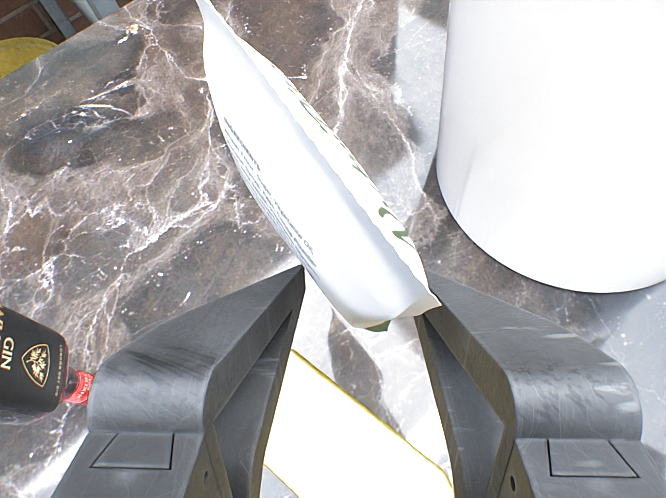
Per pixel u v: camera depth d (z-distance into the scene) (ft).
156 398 0.233
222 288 1.098
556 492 0.204
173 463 0.221
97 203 1.235
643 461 0.215
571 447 0.222
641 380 0.940
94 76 1.455
